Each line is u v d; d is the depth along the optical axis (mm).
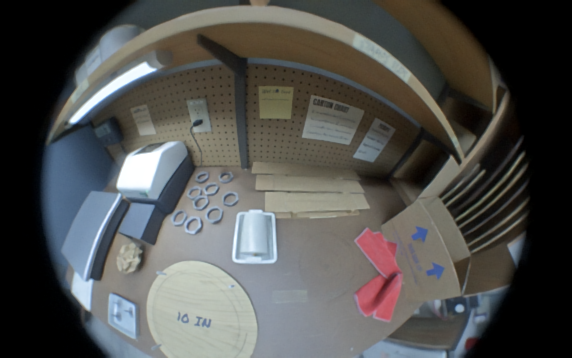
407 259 242
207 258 237
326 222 363
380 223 387
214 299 173
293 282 238
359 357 371
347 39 56
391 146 434
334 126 369
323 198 381
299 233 327
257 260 214
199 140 353
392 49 149
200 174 400
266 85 256
